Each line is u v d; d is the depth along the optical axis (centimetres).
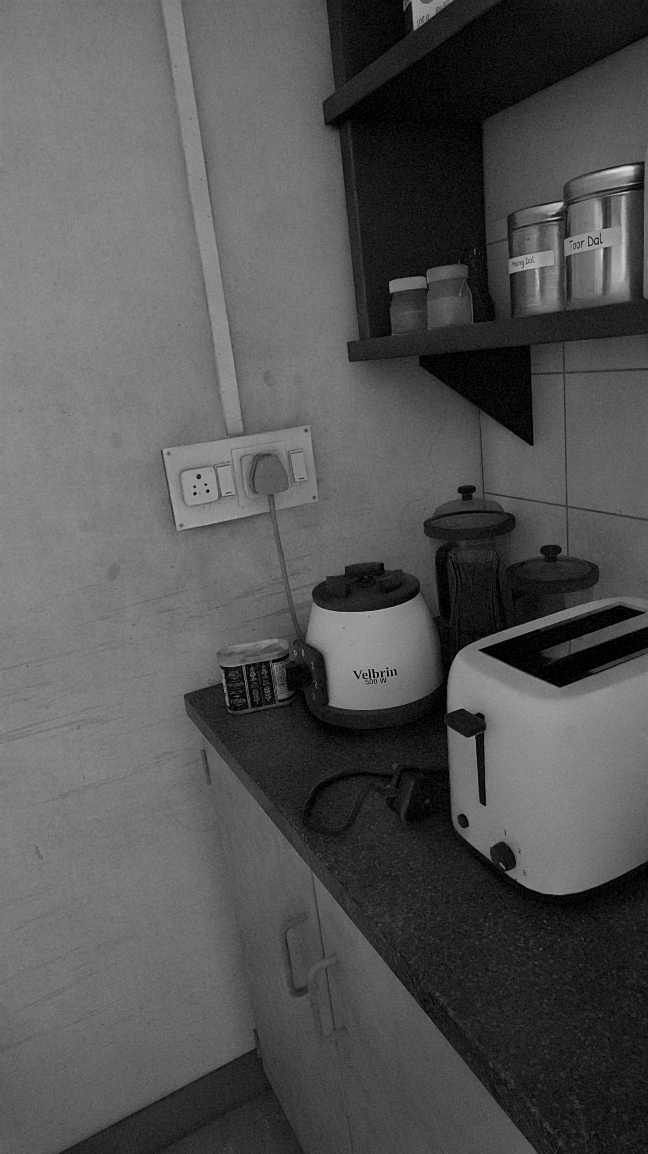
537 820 59.9
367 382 116.5
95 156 92.3
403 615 91.6
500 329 81.4
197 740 116.0
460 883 66.2
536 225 89.0
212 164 98.9
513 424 114.0
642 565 103.4
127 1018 120.8
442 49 81.2
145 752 112.4
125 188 94.7
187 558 109.0
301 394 111.8
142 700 110.4
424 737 91.4
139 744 111.7
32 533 98.3
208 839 120.7
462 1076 57.2
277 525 108.5
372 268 107.5
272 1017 115.0
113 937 116.5
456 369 107.1
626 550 105.3
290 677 94.1
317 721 98.7
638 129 89.2
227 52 96.8
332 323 111.6
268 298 106.3
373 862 70.3
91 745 108.2
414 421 122.0
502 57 85.7
